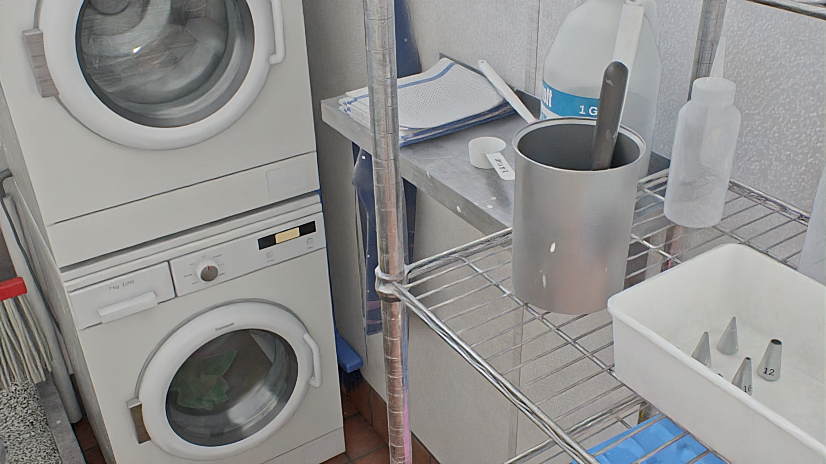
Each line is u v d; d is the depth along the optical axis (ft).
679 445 3.540
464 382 6.206
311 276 6.679
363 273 7.255
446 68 4.807
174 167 5.609
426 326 6.479
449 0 4.858
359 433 8.106
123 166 5.408
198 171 5.721
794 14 3.012
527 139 2.459
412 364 6.938
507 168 3.759
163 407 6.253
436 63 4.876
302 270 6.602
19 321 7.158
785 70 3.111
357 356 7.822
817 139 3.084
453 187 3.799
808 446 1.671
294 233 6.381
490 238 2.821
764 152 3.300
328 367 7.225
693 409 1.958
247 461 7.173
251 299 6.479
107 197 5.439
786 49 3.081
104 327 5.840
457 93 4.575
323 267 6.708
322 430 7.527
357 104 4.477
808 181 3.170
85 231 5.463
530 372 5.346
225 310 6.251
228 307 6.280
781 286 2.221
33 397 7.889
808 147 3.126
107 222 5.521
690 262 2.236
